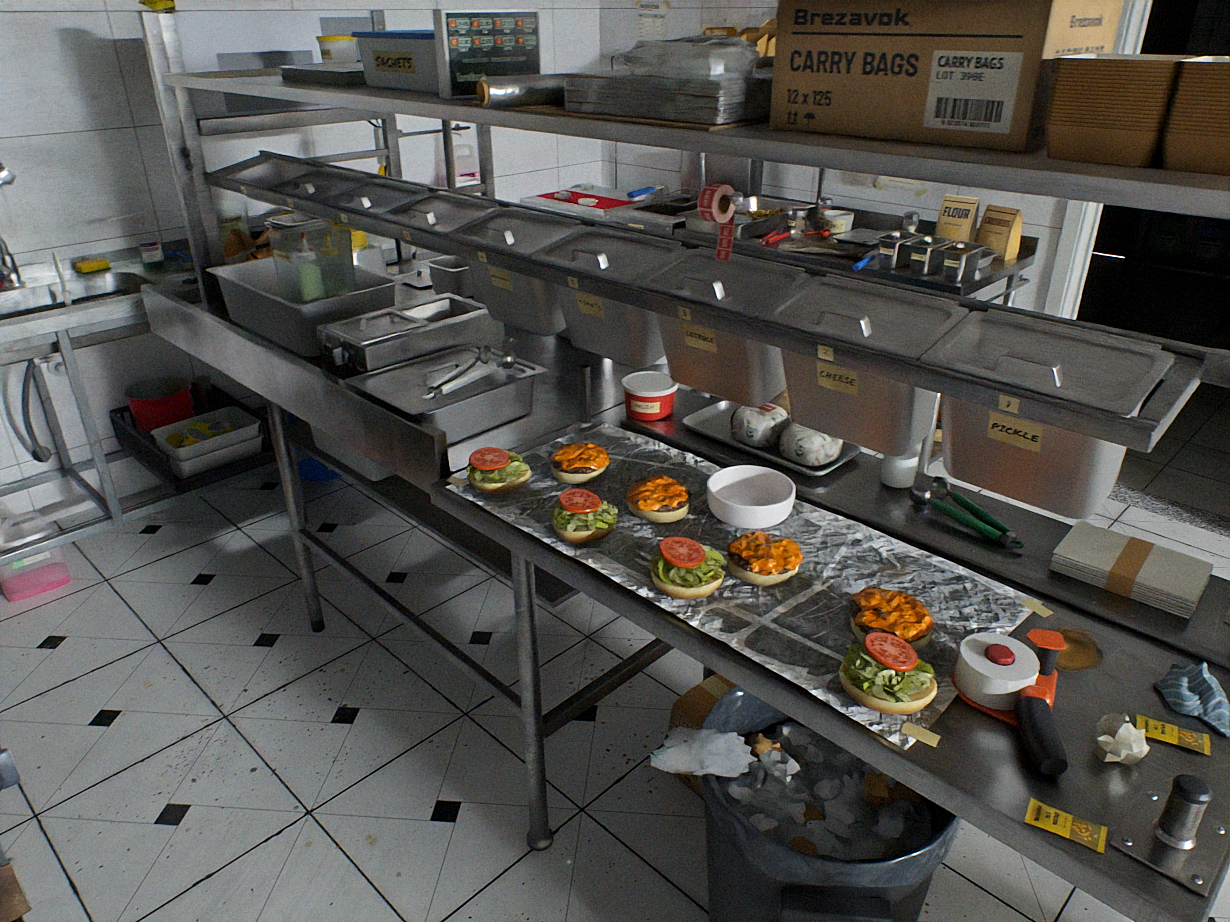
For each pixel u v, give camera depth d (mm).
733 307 1391
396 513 3277
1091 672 1202
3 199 2830
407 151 3801
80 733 2287
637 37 4188
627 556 1459
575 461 1674
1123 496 3363
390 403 1767
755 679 1210
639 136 1311
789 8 1184
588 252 1605
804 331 1301
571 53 4263
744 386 1489
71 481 3247
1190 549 3035
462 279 2733
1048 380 1111
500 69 1685
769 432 1784
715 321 1404
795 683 1185
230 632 2655
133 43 2951
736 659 1230
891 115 1140
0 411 3012
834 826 1434
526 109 1478
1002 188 972
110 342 3192
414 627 2107
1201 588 1316
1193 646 1233
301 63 2717
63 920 1817
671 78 1299
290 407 2112
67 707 2372
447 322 2062
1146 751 1059
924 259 2947
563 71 4262
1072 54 1069
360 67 2127
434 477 1725
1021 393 1090
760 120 1314
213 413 3232
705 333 1478
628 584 1384
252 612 2743
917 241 3008
